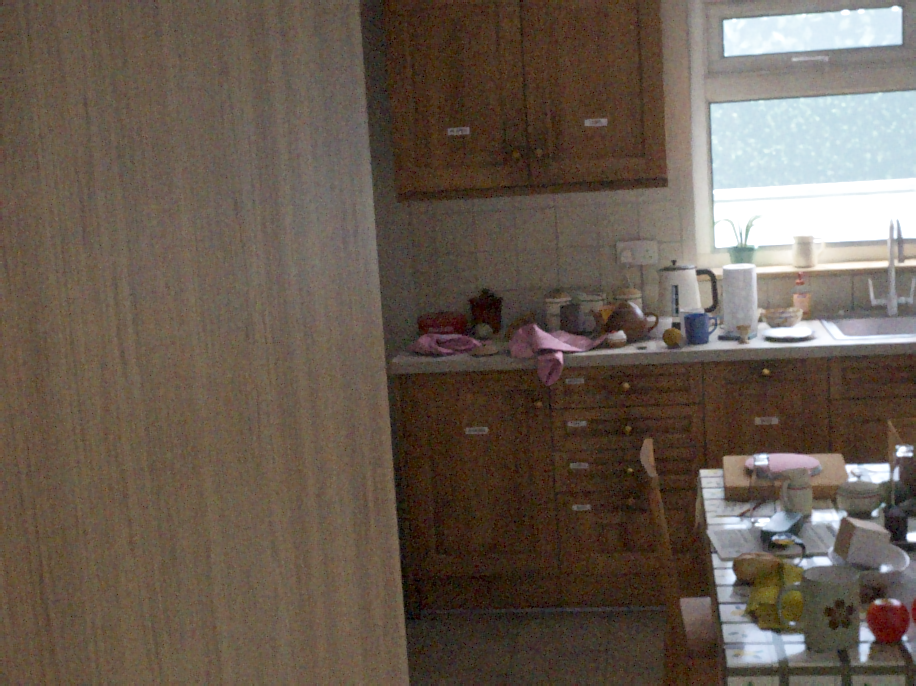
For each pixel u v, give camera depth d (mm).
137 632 690
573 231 5195
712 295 4999
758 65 5172
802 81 5141
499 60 4829
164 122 760
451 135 4886
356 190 1247
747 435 4640
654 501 3185
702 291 5169
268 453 933
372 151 5252
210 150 837
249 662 871
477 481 4785
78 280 637
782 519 3089
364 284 1264
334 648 1092
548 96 4825
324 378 1098
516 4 4784
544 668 4398
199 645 780
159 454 731
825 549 2990
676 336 4630
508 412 4732
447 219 5249
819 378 4577
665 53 5057
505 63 4820
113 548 664
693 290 4966
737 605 2712
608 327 4807
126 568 679
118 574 669
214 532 814
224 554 831
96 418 651
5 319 564
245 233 902
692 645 3306
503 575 4827
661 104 4775
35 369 589
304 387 1035
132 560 687
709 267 5294
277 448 955
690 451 4672
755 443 4640
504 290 5265
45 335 601
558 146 4847
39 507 588
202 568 790
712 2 5157
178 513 755
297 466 1005
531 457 4747
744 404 4624
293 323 1011
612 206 5162
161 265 746
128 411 691
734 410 4636
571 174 4853
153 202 738
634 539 4747
